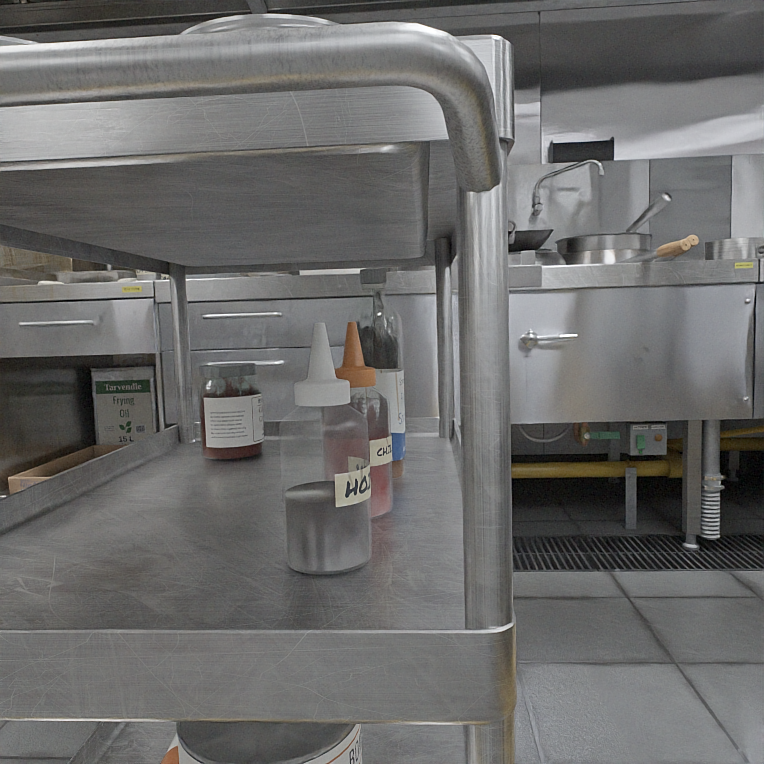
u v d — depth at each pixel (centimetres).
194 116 31.4
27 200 46.0
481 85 25.7
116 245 72.3
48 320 183.9
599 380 177.4
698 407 176.4
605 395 177.7
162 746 79.4
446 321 101.2
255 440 92.2
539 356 177.9
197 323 183.2
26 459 209.9
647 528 206.2
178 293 103.6
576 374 177.7
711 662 126.5
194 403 185.4
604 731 106.6
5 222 54.9
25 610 44.1
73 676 34.5
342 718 33.7
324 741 51.9
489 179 30.5
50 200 46.3
